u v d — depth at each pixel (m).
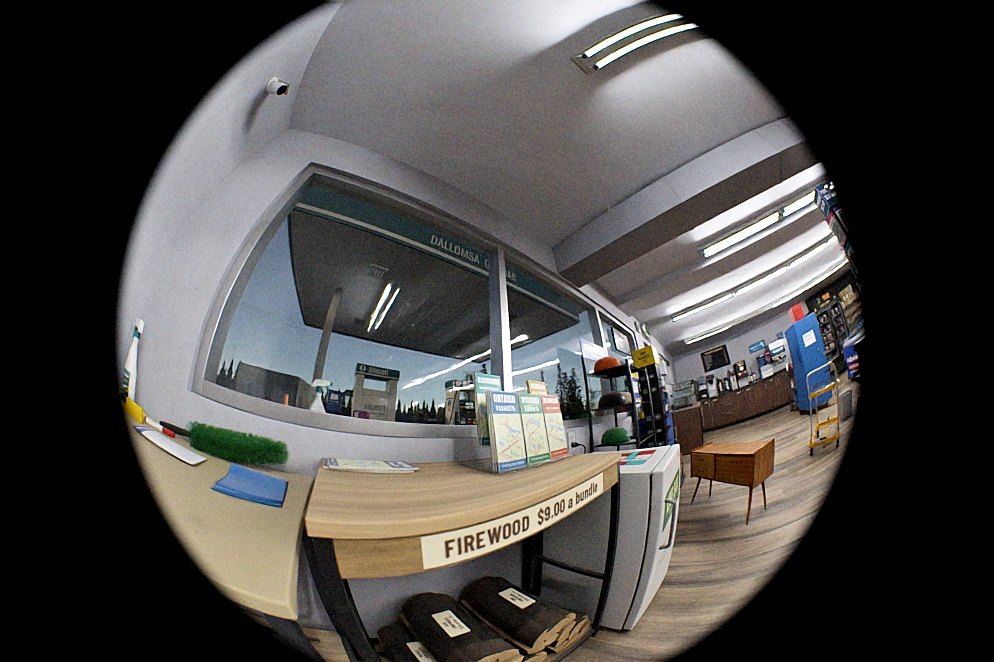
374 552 0.158
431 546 0.202
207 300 0.301
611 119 0.719
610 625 0.226
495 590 0.420
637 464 0.614
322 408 0.738
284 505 0.195
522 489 0.351
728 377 3.821
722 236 1.256
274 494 0.205
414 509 0.240
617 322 2.366
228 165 0.278
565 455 0.695
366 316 6.620
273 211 0.522
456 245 4.715
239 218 0.396
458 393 6.240
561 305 6.745
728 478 0.723
